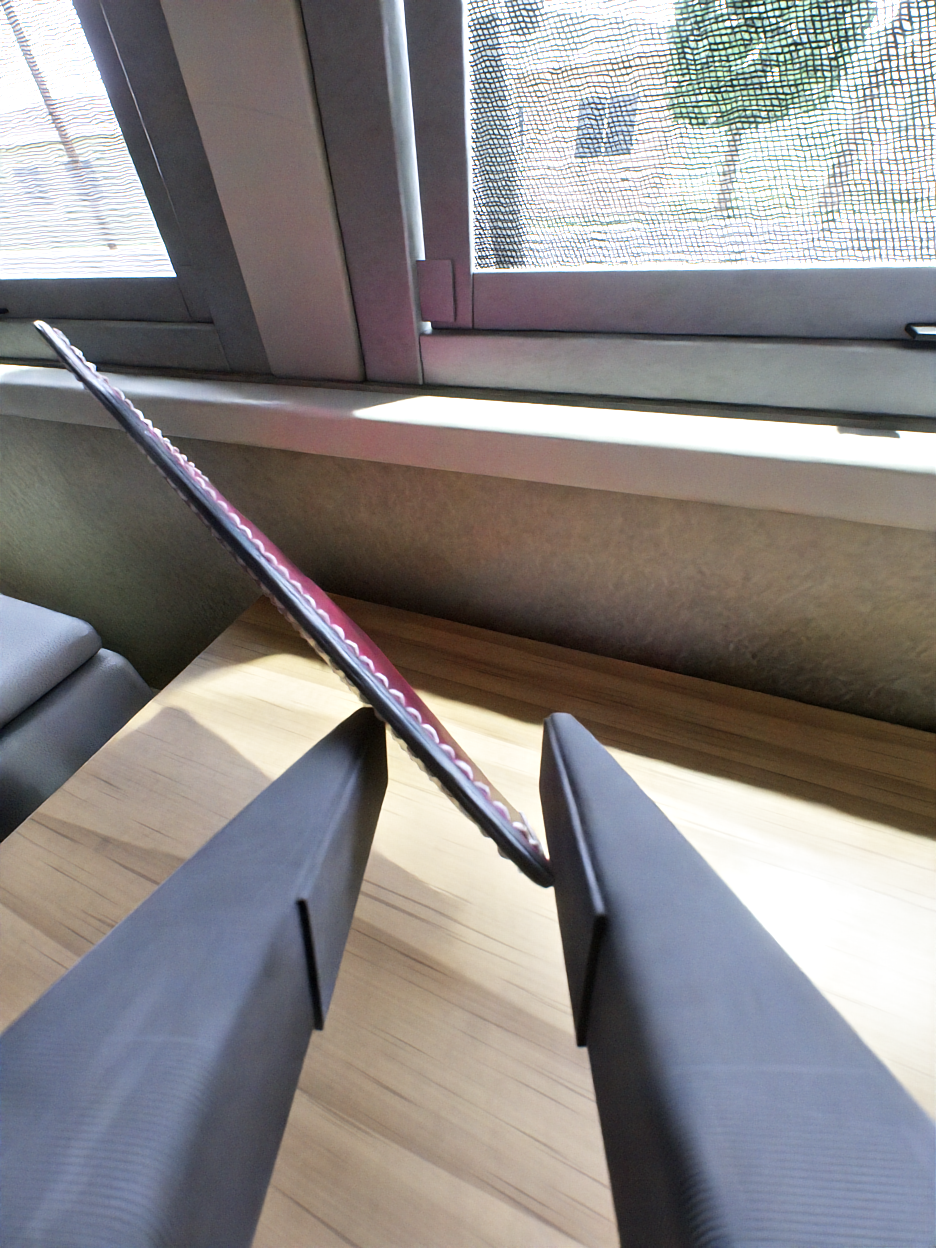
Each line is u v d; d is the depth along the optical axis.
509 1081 0.125
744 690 0.212
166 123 0.173
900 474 0.134
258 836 0.059
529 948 0.146
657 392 0.171
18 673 0.204
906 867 0.156
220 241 0.194
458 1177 0.113
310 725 0.211
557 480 0.174
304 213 0.173
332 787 0.068
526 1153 0.115
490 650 0.238
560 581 0.239
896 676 0.205
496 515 0.227
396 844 0.171
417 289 0.182
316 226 0.175
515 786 0.184
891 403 0.149
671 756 0.190
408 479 0.232
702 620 0.223
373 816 0.084
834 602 0.194
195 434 0.227
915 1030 0.127
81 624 0.225
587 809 0.065
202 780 0.194
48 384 0.246
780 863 0.159
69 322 0.255
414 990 0.140
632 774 0.185
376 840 0.172
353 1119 0.121
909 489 0.135
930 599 0.179
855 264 0.139
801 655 0.215
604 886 0.053
